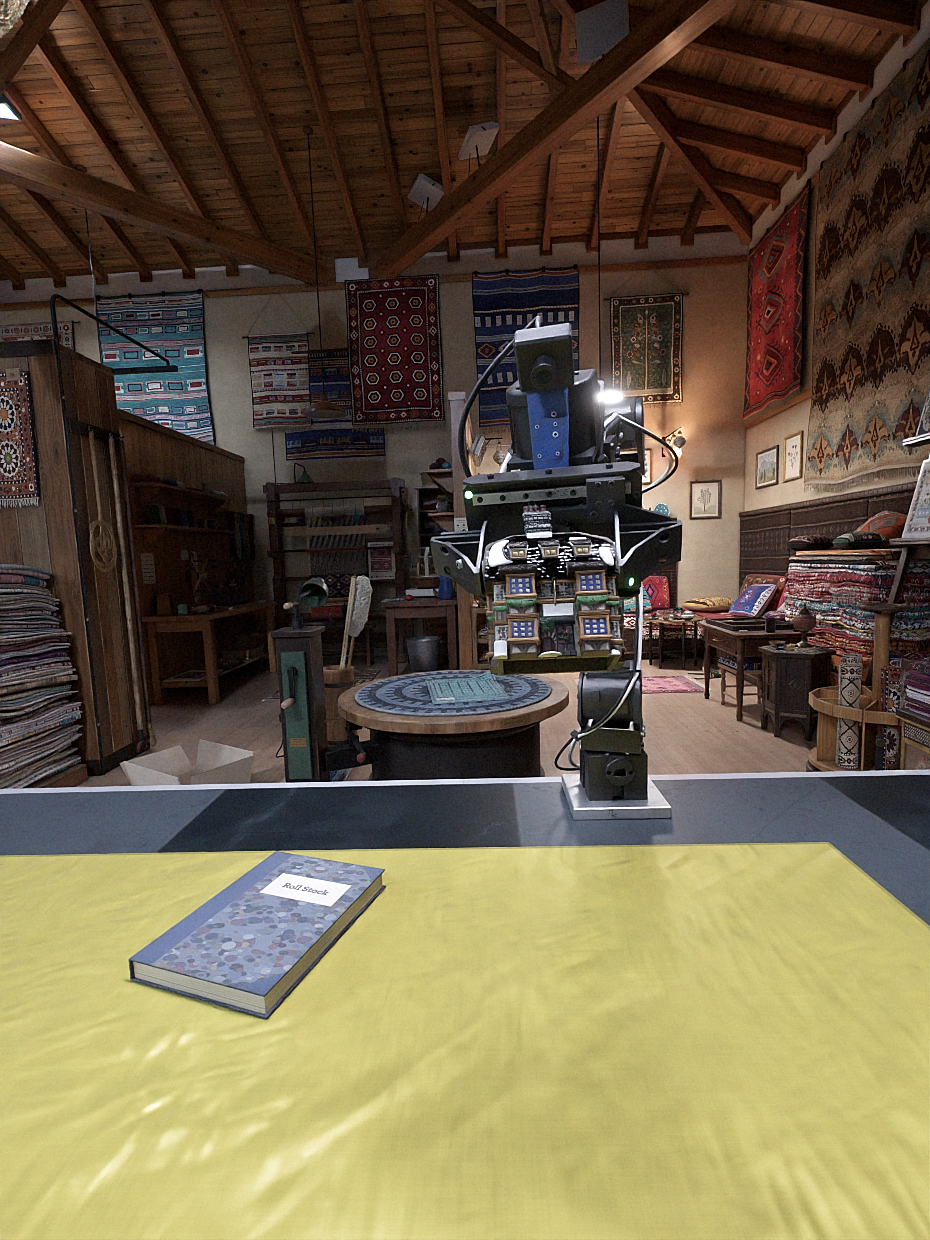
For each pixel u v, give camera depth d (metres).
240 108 5.012
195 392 6.701
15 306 6.740
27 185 4.709
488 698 2.651
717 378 6.422
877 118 4.085
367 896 0.657
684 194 5.877
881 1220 0.335
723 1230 0.333
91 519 3.243
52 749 2.996
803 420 5.261
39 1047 0.478
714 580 6.666
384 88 4.878
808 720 3.400
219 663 5.263
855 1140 0.380
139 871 0.749
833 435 4.733
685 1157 0.373
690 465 6.540
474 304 6.435
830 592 3.737
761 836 0.783
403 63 4.703
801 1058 0.442
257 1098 0.425
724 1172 0.364
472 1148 0.384
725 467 6.521
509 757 2.617
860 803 0.871
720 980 0.524
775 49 4.239
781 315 5.489
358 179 5.659
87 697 3.216
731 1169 0.365
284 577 6.731
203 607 4.893
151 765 2.653
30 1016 0.512
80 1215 0.353
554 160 5.369
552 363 0.381
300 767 2.531
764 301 5.789
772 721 3.818
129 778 2.511
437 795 0.956
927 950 0.553
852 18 3.815
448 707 2.560
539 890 0.674
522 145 4.571
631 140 5.337
